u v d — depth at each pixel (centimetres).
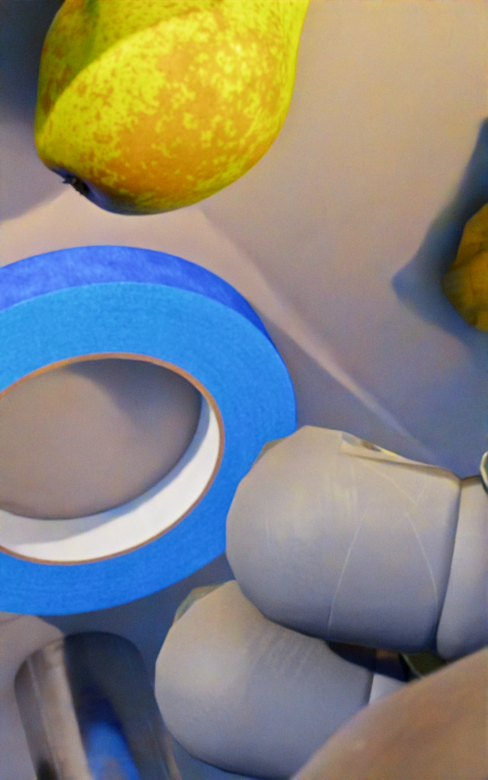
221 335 36.2
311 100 34.5
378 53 34.2
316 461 8.6
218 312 35.6
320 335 39.8
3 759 48.1
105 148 27.2
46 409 38.3
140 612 45.2
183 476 40.8
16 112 32.0
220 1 27.0
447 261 39.5
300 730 9.4
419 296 40.0
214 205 35.6
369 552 8.3
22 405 37.9
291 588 8.5
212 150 27.6
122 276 34.2
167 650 9.9
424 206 37.9
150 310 34.9
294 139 35.1
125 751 41.2
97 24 26.9
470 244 38.0
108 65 26.7
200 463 40.1
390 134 35.9
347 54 33.9
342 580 8.4
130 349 35.5
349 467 8.6
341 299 39.1
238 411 38.2
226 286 36.9
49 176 33.5
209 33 26.7
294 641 9.6
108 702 42.6
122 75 26.6
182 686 9.6
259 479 8.7
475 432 44.7
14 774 48.9
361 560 8.3
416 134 36.2
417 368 41.9
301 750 9.5
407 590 8.3
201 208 35.6
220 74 26.9
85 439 39.5
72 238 34.9
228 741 9.5
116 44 26.7
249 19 27.3
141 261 35.1
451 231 38.8
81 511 41.3
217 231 36.2
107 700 42.7
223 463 39.3
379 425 43.0
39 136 28.3
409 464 8.6
